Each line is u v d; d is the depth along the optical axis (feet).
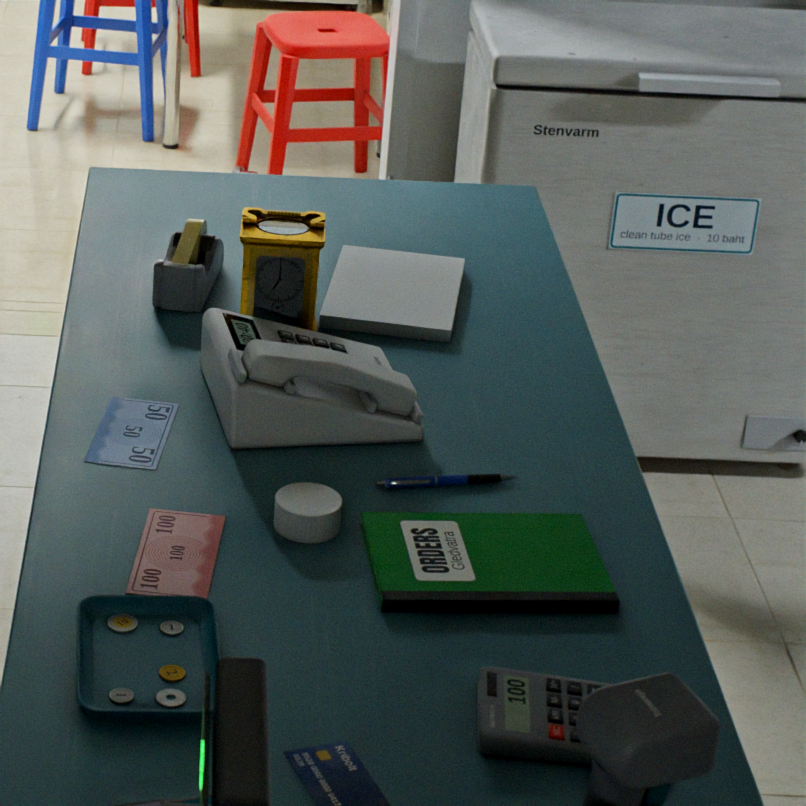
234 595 5.984
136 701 5.471
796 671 10.868
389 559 6.105
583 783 5.227
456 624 5.880
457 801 5.147
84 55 17.810
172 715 5.383
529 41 11.938
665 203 12.017
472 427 6.985
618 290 12.255
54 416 6.961
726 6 13.202
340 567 6.142
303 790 5.169
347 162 17.641
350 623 5.869
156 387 7.182
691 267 12.179
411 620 5.892
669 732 4.406
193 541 6.245
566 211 12.063
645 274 12.207
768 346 12.369
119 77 19.526
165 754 5.287
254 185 8.976
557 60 11.688
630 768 4.398
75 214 16.372
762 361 12.411
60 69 18.893
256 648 5.739
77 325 7.621
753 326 12.319
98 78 19.479
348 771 5.241
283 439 6.787
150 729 5.382
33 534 6.258
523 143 11.902
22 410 13.302
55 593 5.963
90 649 5.682
